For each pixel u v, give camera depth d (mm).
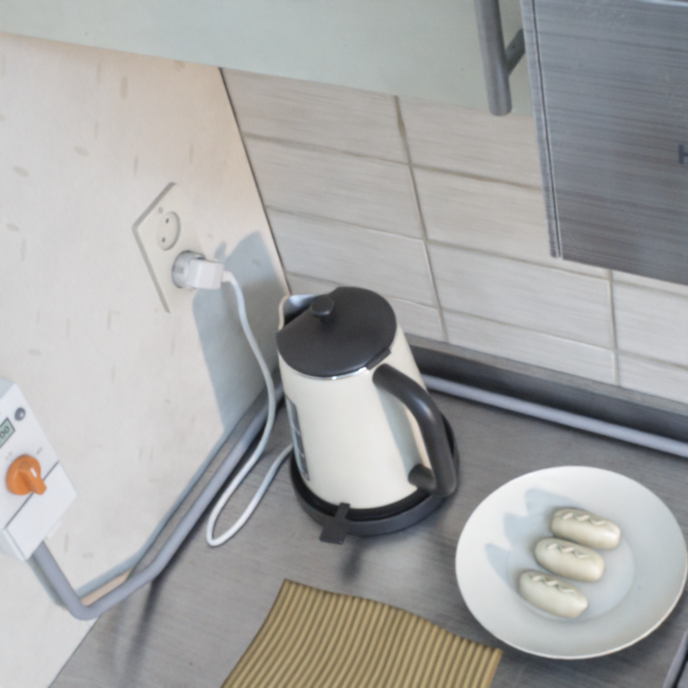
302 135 1321
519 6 668
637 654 1201
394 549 1333
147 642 1311
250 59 794
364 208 1357
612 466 1354
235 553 1367
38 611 1257
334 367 1220
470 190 1261
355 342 1233
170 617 1327
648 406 1339
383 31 725
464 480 1377
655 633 1213
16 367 1150
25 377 1164
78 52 1127
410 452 1308
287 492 1411
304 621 1290
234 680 1258
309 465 1329
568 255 633
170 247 1297
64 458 1238
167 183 1279
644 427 1367
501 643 1235
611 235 610
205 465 1459
